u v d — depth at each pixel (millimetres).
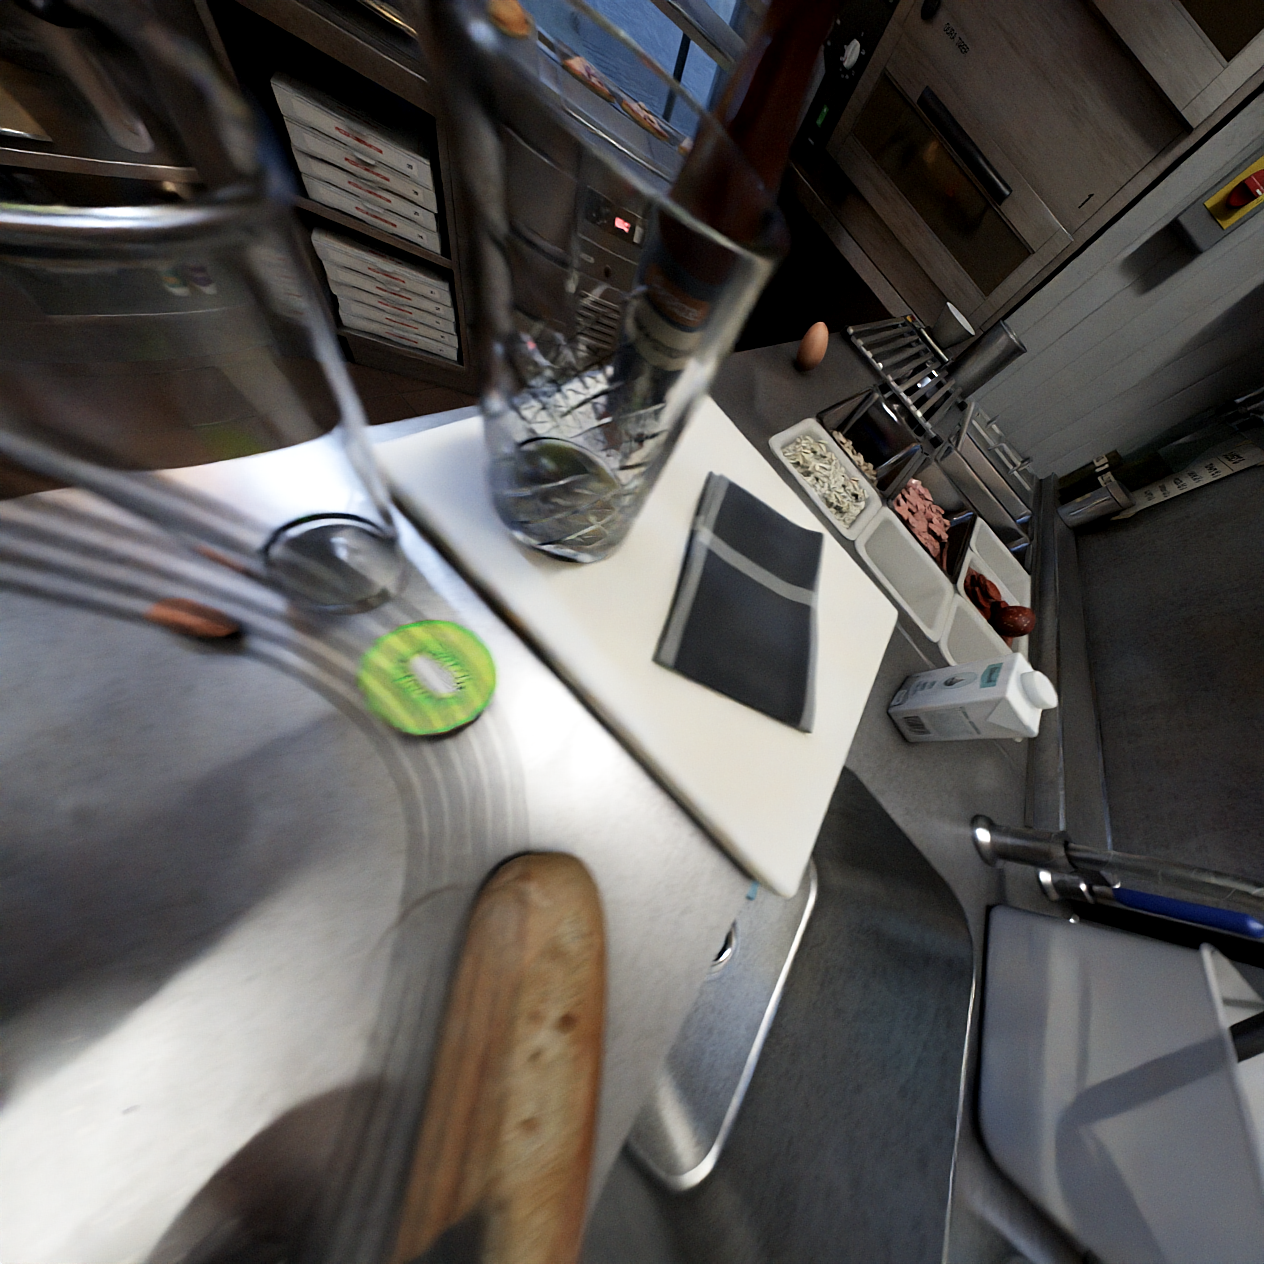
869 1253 198
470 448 195
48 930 107
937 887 289
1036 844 279
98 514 143
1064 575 642
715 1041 300
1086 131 746
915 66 811
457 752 168
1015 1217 207
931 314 1036
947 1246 185
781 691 223
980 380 872
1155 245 726
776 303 1861
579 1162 107
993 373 856
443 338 1112
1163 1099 177
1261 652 394
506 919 123
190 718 134
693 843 201
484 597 199
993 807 342
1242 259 679
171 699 134
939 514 648
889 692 334
